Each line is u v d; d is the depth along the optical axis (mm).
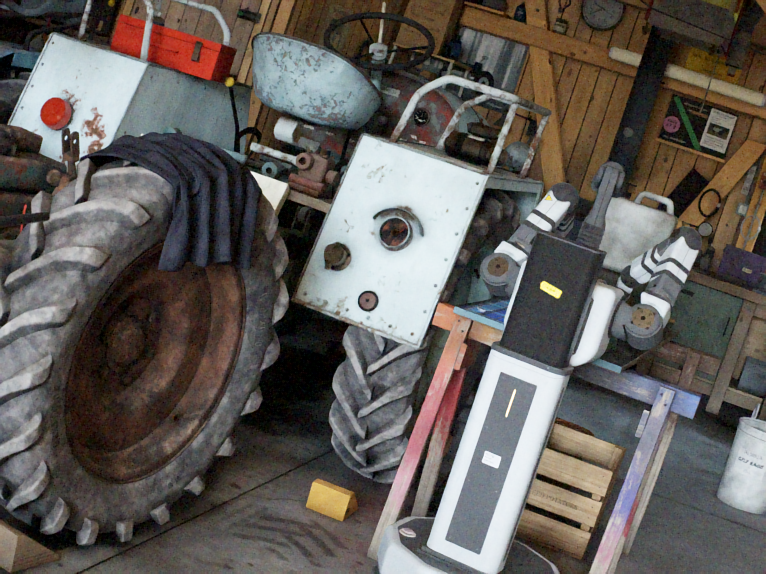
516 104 4029
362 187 3961
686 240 3361
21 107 4189
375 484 4414
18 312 2596
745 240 8528
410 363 3939
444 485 4281
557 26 8808
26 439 2603
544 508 4328
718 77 8686
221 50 4385
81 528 2920
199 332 3296
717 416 8002
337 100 4383
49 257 2592
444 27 8576
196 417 3306
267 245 3284
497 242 4492
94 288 2683
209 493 3757
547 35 8801
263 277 3320
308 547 3606
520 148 5795
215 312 3321
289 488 4062
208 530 3464
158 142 2947
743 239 8549
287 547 3549
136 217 2721
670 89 8708
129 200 2751
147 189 2797
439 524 3192
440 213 3909
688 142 8735
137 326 3087
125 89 4155
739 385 8109
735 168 8570
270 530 3634
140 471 3116
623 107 8839
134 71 4168
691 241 3362
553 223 3424
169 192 2824
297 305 4482
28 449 2648
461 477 3173
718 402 8047
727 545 5065
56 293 2602
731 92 8444
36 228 2637
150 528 3324
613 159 8347
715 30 6677
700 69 8711
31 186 3297
